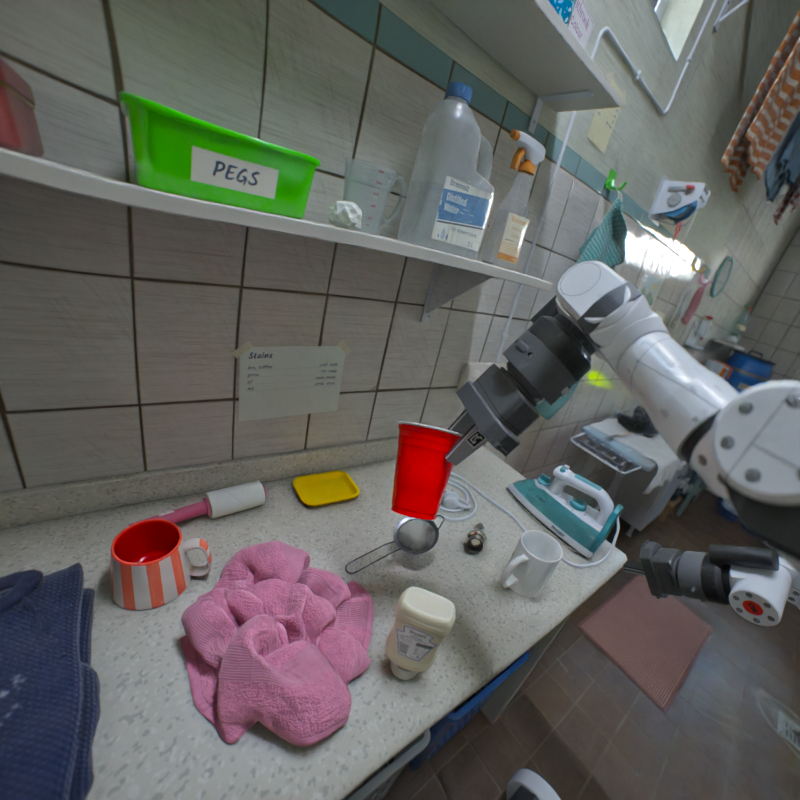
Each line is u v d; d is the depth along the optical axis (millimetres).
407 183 670
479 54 626
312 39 477
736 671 1614
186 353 574
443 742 1028
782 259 2893
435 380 965
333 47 495
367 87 548
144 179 335
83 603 427
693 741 1289
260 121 488
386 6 509
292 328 671
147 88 407
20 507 504
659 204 1219
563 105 748
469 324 948
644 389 330
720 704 1447
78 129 391
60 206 408
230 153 361
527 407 430
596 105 706
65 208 411
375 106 568
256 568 532
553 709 1281
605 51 794
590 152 921
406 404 942
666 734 1287
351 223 484
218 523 630
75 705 326
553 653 1503
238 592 469
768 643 1822
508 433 423
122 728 354
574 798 1054
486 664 522
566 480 843
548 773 1094
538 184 865
